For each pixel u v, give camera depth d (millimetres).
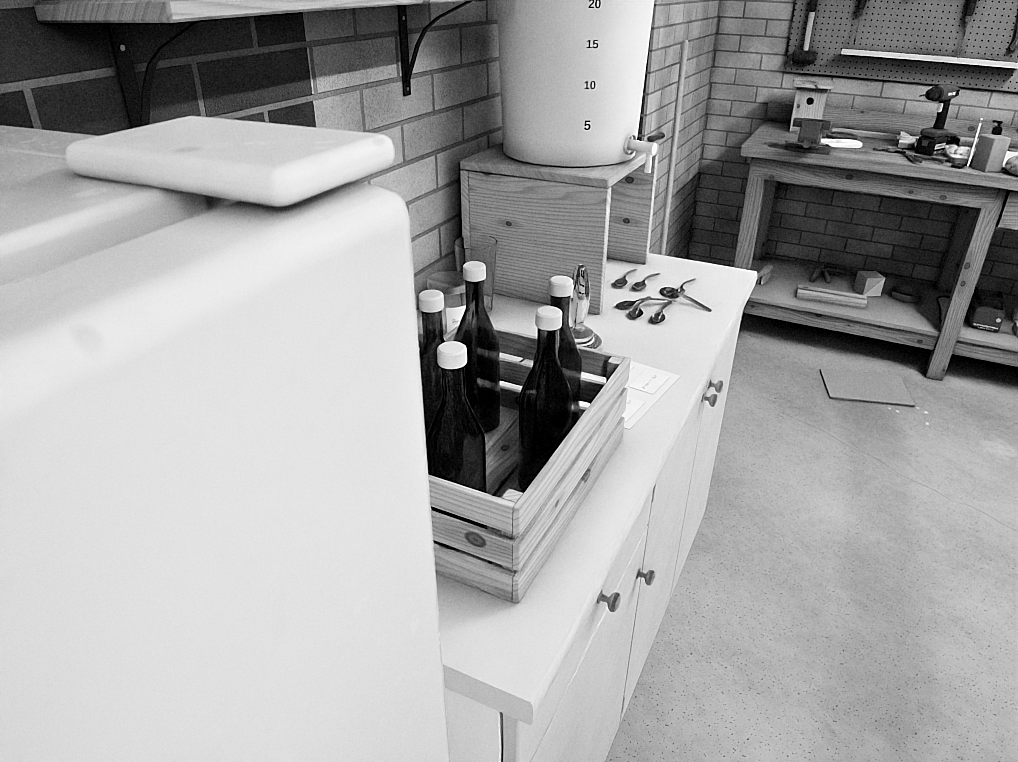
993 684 1693
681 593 1967
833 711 1641
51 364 143
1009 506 2278
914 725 1603
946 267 3246
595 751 1239
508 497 726
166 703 191
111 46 751
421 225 1404
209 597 198
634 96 1346
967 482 2390
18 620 146
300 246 203
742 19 3247
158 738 191
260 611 221
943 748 1551
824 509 2273
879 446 2576
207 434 184
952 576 2012
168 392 169
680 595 1961
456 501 748
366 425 252
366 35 1123
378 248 234
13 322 148
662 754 1554
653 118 2696
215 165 207
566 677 871
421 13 1239
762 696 1680
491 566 778
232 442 193
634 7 1241
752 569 2045
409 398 275
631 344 1330
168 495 176
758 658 1776
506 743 745
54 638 155
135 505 168
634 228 1656
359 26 1103
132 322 159
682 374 1232
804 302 3170
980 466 2468
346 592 265
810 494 2340
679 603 1936
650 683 1715
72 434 148
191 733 203
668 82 2772
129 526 167
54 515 148
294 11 724
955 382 2984
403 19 1190
